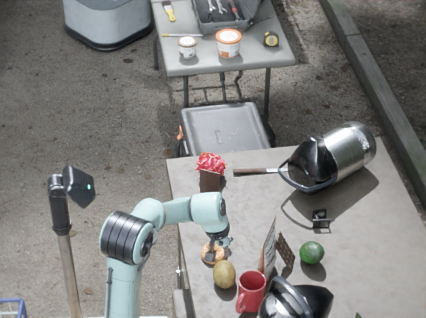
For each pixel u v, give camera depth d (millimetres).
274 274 2598
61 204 2076
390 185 2912
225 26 3956
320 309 2117
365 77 4872
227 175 2939
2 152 4461
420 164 4265
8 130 4600
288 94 4885
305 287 2166
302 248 2597
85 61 5108
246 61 3819
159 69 5057
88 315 3656
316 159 2721
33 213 4121
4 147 4492
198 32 3996
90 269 3853
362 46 5070
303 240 2708
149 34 5344
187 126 3697
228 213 2796
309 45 5274
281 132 4621
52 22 5430
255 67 3831
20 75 4987
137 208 1920
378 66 4916
